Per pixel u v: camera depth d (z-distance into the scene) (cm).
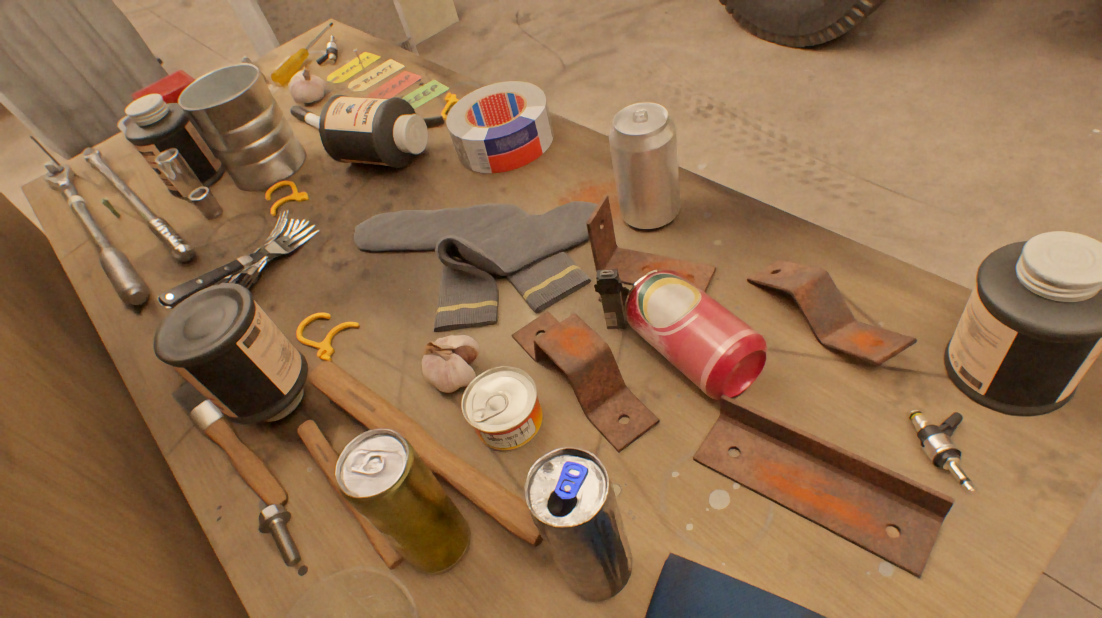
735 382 53.7
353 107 83.5
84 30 231.4
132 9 418.5
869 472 46.3
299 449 60.4
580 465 38.9
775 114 211.6
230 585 63.2
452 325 65.8
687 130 215.4
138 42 239.0
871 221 172.8
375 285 73.3
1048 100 189.9
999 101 193.9
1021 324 43.0
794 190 186.5
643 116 63.1
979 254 158.7
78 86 232.3
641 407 55.6
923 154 185.6
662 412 55.3
